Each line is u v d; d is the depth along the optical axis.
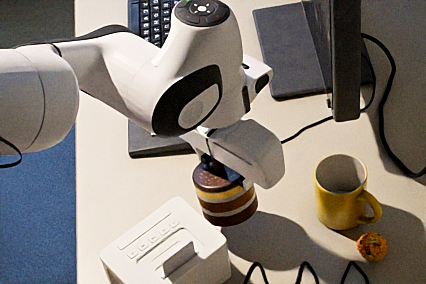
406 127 1.660
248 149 1.360
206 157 1.493
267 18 1.837
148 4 1.882
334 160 1.528
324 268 1.505
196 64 1.236
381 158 1.625
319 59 1.604
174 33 1.237
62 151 2.060
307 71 1.744
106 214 1.611
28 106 1.009
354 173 1.539
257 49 1.809
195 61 1.234
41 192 2.003
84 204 1.628
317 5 1.515
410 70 1.740
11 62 1.014
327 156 1.518
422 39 1.784
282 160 1.387
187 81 1.224
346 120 1.563
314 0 1.540
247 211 1.502
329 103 1.573
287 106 1.716
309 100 1.720
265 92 1.742
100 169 1.671
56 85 1.043
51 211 1.973
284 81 1.734
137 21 1.858
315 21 1.573
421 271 1.485
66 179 2.027
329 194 1.475
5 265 1.906
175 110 1.220
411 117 1.673
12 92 0.994
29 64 1.029
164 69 1.226
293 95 1.731
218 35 1.236
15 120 1.000
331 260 1.513
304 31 1.806
